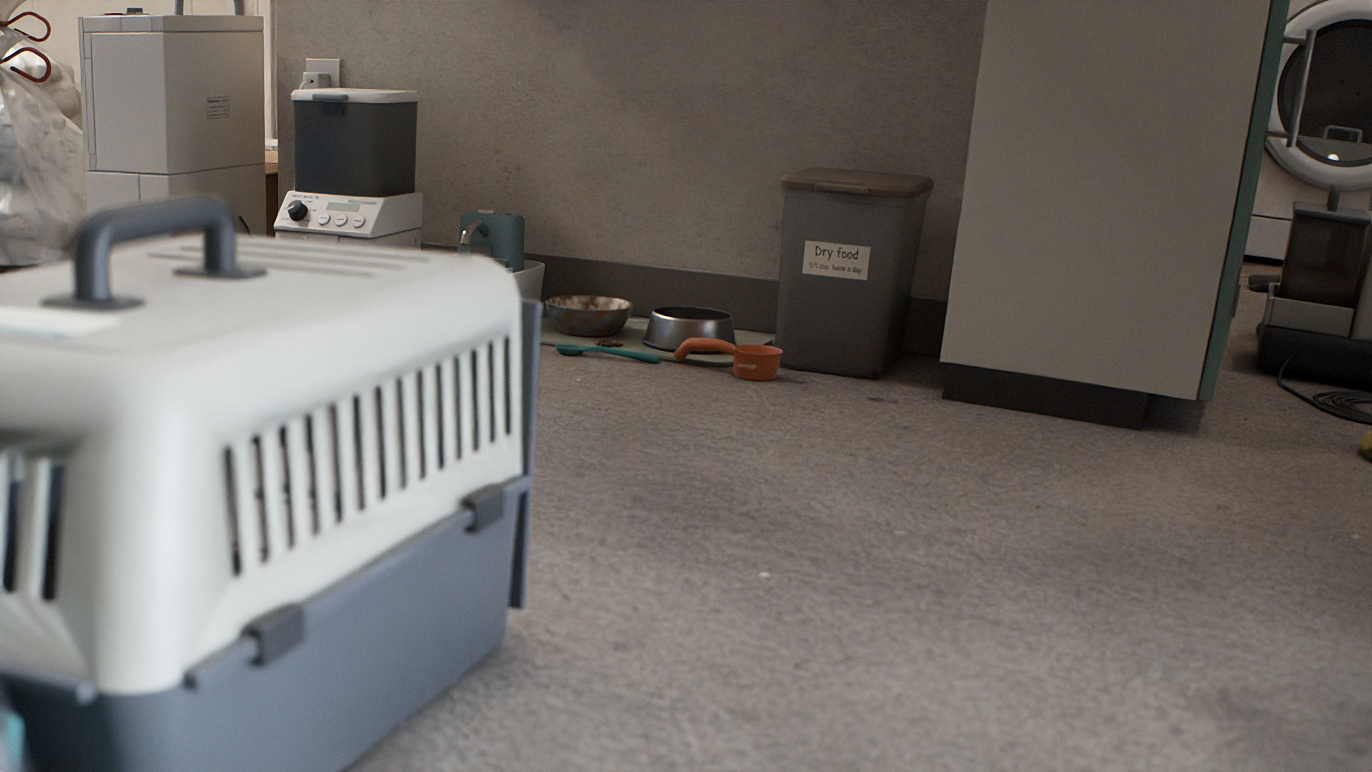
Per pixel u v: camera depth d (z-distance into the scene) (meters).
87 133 2.626
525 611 1.227
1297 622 1.251
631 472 1.605
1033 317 1.874
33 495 0.731
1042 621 1.234
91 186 2.666
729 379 2.037
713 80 2.252
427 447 0.940
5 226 2.661
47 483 0.727
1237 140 1.674
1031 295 1.864
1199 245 1.741
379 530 0.902
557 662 1.132
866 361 2.121
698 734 1.024
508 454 1.051
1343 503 1.599
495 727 1.029
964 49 2.057
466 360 0.968
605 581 1.295
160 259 1.014
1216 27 1.638
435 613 1.006
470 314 0.964
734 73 2.232
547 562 1.336
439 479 0.962
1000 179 1.829
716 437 1.749
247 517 0.774
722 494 1.539
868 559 1.365
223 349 0.755
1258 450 1.798
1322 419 1.979
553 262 2.487
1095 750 1.013
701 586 1.289
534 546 1.375
